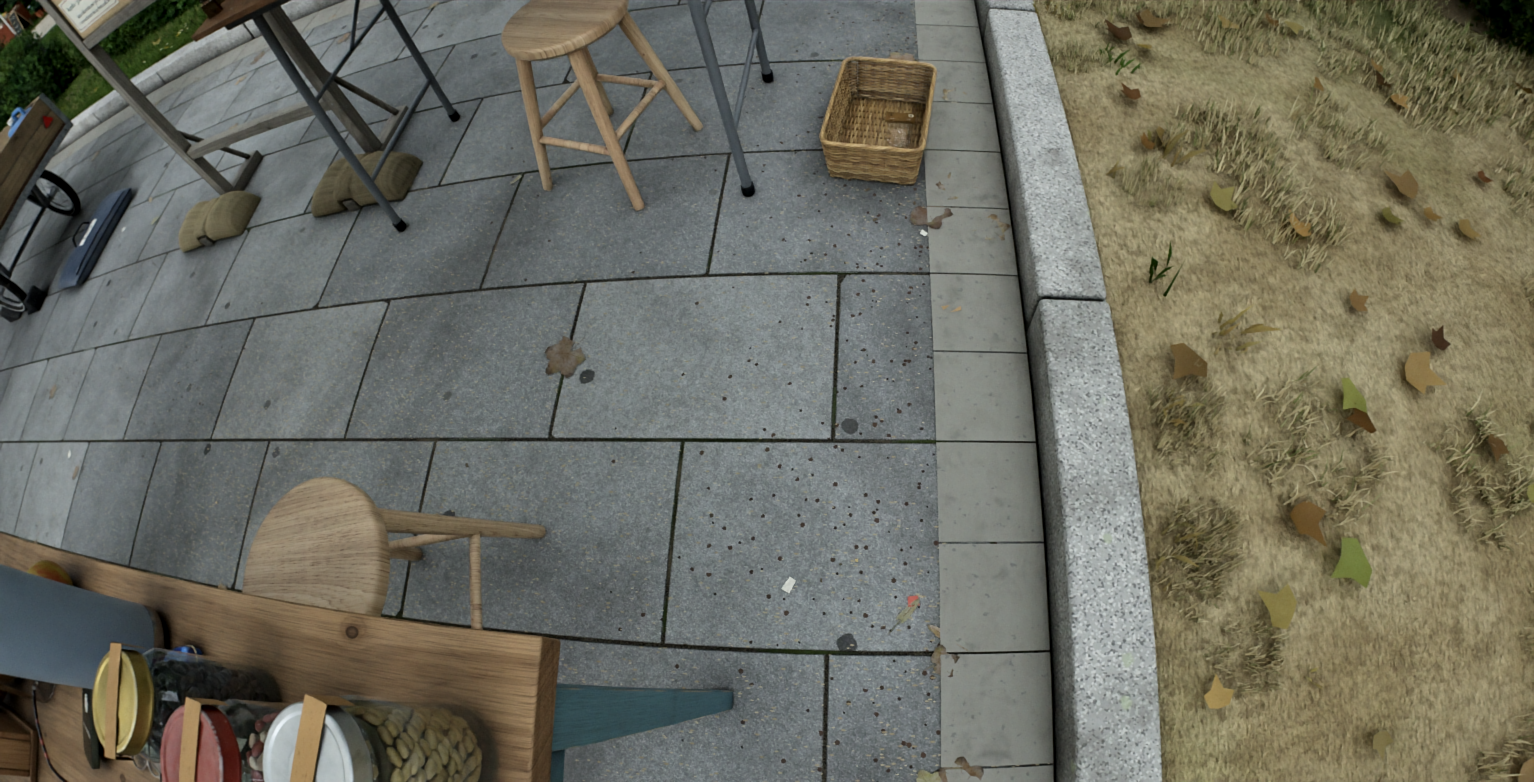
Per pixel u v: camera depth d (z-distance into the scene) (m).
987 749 0.997
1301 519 0.966
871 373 1.253
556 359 1.275
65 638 0.231
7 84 1.828
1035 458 1.184
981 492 1.161
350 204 1.458
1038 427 1.195
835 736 1.011
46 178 1.437
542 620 1.079
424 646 0.346
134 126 1.970
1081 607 0.968
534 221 1.426
